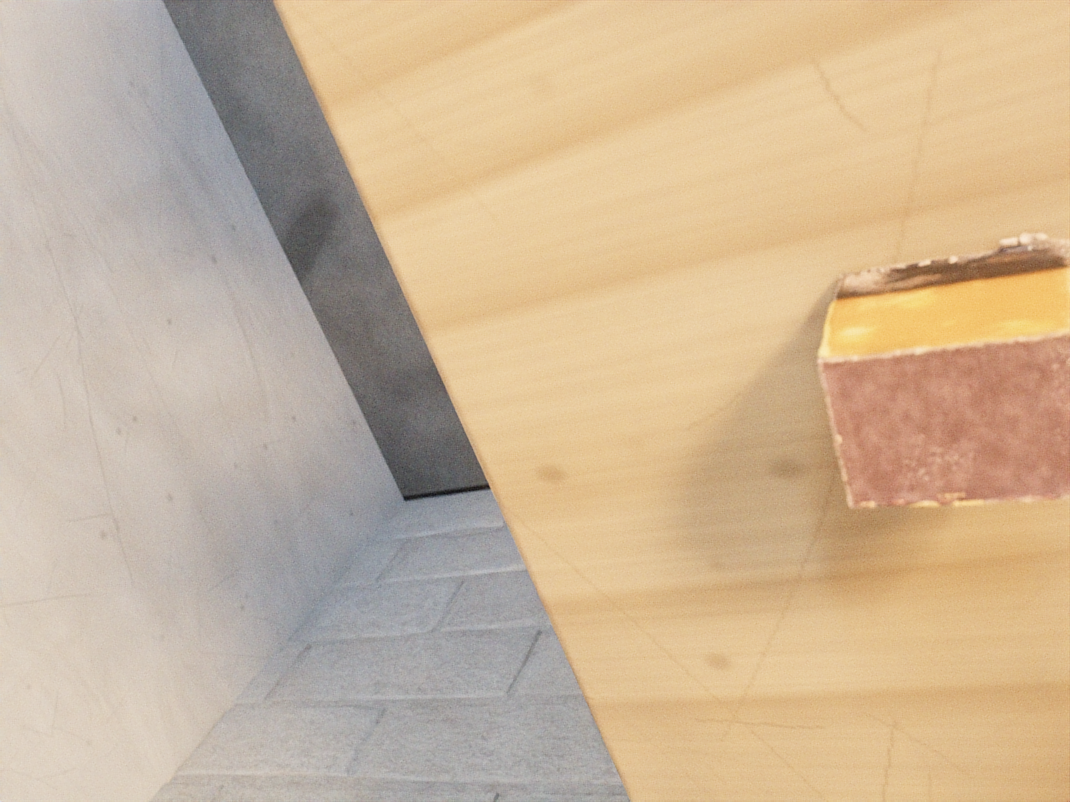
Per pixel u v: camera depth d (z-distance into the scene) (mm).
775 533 157
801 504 153
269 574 1171
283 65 1159
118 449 1022
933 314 114
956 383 108
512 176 145
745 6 123
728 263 139
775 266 137
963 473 112
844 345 114
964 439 110
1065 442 106
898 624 157
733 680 174
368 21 141
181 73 1183
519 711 899
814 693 169
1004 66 116
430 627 1088
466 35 137
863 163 127
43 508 940
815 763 177
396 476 1398
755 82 127
